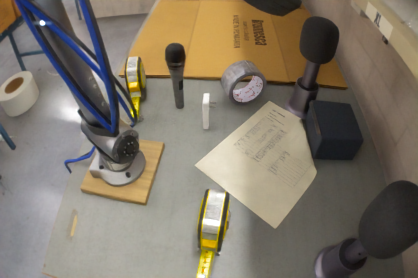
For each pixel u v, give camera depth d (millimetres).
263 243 474
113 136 440
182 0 1159
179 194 545
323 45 509
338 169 574
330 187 545
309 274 428
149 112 695
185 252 466
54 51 290
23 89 1788
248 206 525
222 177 569
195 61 817
